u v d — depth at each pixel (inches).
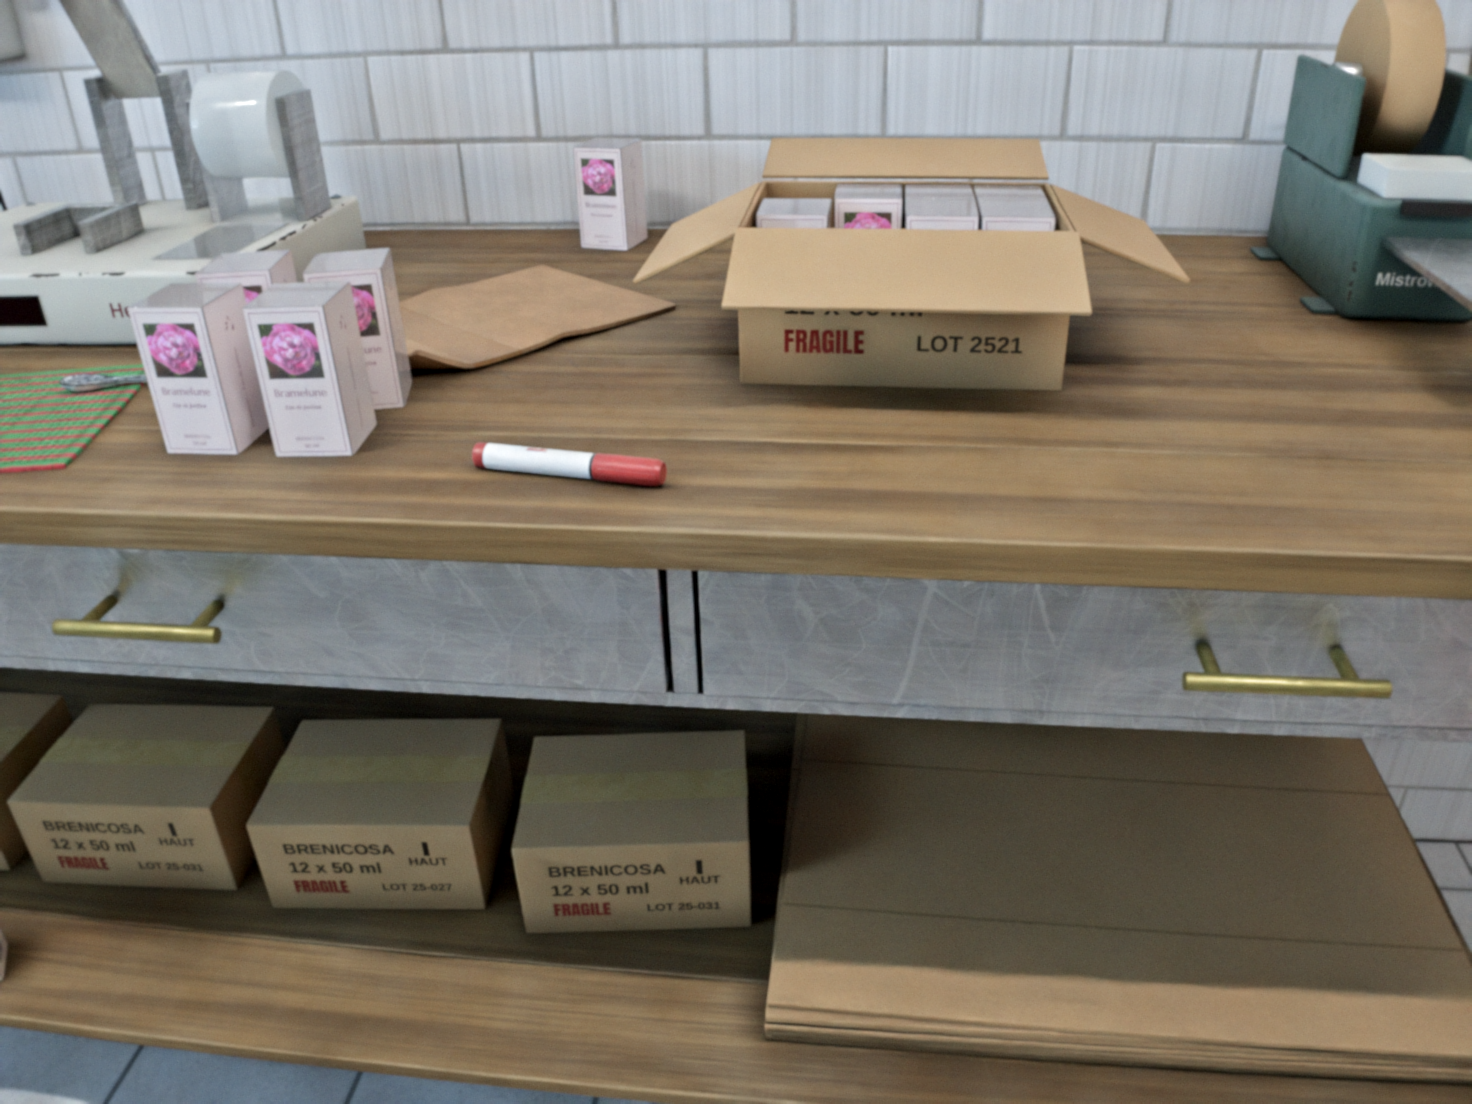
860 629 30.16
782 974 45.10
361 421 32.93
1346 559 26.33
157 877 52.61
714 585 30.01
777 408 34.46
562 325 40.74
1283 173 46.82
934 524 27.93
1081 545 26.98
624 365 37.98
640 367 37.78
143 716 56.16
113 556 31.86
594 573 30.26
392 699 65.52
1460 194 38.04
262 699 65.76
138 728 55.32
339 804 50.34
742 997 47.11
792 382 36.01
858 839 51.53
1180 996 43.52
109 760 53.19
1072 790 53.92
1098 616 29.14
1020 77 49.29
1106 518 27.99
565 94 51.87
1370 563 26.31
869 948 46.11
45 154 55.98
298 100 44.36
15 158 56.25
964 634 29.87
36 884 53.18
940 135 50.91
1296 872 48.86
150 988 47.85
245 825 53.56
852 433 32.74
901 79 49.91
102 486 31.06
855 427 33.10
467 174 54.19
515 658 31.95
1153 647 29.41
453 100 52.53
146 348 31.24
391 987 47.85
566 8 50.00
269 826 49.27
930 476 30.23
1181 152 50.00
